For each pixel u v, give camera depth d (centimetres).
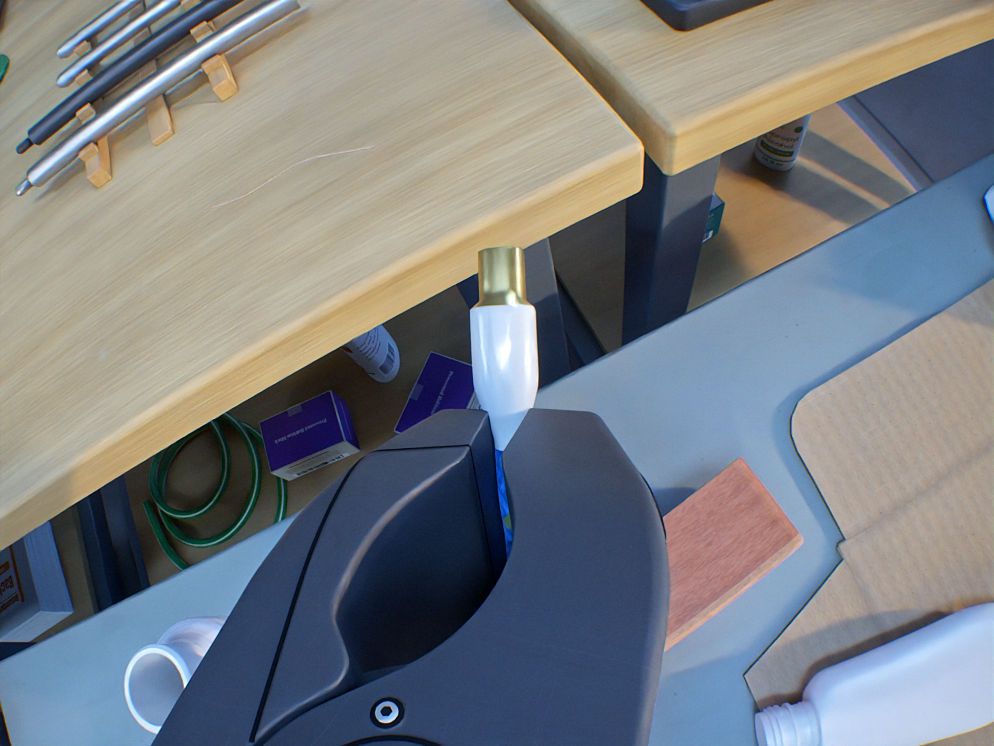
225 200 24.9
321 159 23.9
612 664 7.2
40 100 33.8
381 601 10.8
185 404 23.4
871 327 26.8
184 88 28.5
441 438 13.0
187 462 104.2
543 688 7.2
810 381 27.2
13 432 25.4
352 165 23.3
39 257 28.3
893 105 104.5
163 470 103.6
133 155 28.1
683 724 25.0
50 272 27.6
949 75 101.5
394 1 25.8
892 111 104.3
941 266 26.2
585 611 8.0
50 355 25.9
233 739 7.4
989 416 23.4
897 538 23.8
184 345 23.4
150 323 24.3
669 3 19.8
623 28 21.6
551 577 8.6
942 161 98.3
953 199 26.7
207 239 24.6
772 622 25.0
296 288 22.4
